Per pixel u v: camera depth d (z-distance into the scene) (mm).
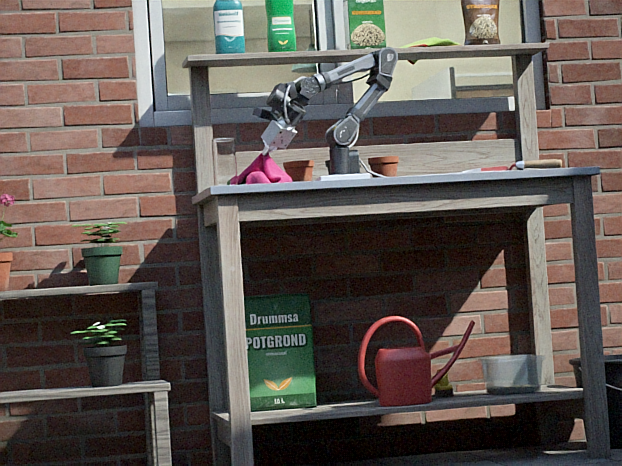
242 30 4927
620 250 5241
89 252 4747
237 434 4457
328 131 4674
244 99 5078
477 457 4883
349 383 5042
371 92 4681
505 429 5134
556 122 5218
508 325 5153
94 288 4699
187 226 4963
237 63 4948
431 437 5083
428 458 4941
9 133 4871
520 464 4640
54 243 4881
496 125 5176
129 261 4924
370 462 4947
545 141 5207
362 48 4989
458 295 5123
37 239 4872
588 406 4668
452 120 5148
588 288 4681
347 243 5064
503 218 5166
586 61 5251
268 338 4787
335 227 5056
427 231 5114
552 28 5230
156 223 4947
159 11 5039
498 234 5161
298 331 4800
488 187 4646
